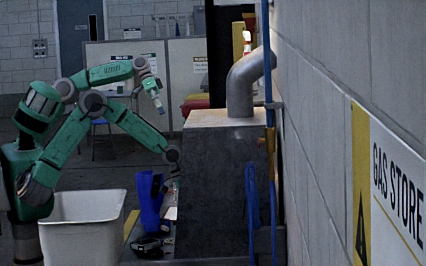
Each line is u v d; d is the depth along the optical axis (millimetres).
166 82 10461
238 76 2832
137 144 10376
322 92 1180
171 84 10464
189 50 10382
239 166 2701
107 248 4412
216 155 2696
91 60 10437
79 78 3190
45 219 4622
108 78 3183
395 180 597
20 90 13784
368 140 726
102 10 13512
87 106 2695
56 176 2643
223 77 6934
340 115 965
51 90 2848
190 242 2751
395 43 592
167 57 10391
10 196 2820
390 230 626
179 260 2748
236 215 2730
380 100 672
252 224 2567
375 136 684
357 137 799
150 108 10525
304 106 1572
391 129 635
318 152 1291
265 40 2378
